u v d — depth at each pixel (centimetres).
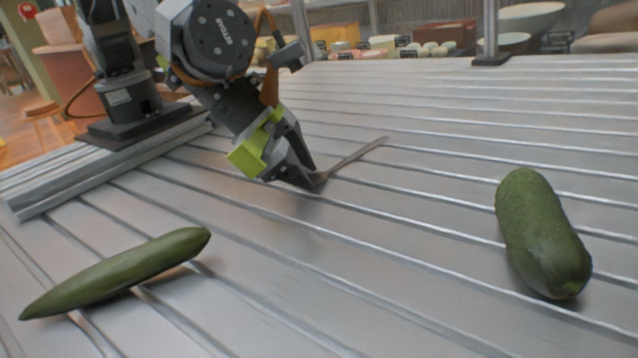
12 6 442.1
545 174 40.7
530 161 43.5
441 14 173.6
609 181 37.6
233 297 33.8
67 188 59.4
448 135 53.7
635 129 45.1
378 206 41.6
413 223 38.3
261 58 197.7
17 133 493.0
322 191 46.8
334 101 77.6
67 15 279.5
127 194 57.2
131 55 65.8
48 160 66.7
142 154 66.7
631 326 24.5
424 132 56.0
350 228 39.2
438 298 29.3
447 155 49.5
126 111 67.7
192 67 37.3
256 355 28.0
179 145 71.5
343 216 41.3
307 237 39.3
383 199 42.6
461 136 52.6
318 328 29.1
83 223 51.8
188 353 29.4
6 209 59.0
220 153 66.3
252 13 243.2
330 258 35.7
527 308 28.1
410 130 57.4
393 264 33.4
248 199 48.6
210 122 43.9
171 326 32.2
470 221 36.4
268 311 33.2
